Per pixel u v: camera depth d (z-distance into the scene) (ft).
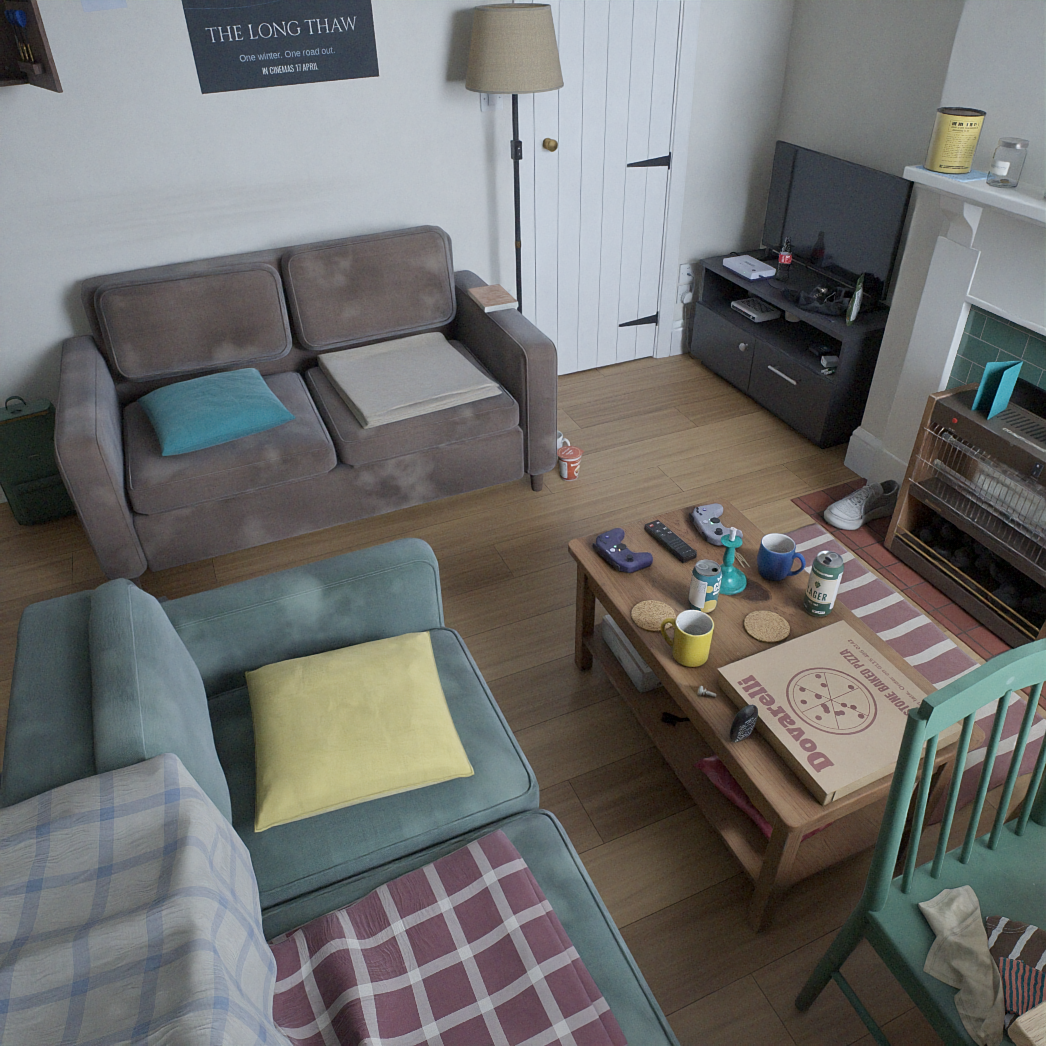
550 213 10.823
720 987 5.225
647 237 11.614
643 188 11.167
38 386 9.404
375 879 4.410
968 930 3.973
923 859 5.910
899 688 5.233
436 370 9.263
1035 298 7.233
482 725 5.256
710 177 11.486
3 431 8.836
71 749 3.834
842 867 5.880
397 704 4.910
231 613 5.392
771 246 11.410
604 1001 3.785
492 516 9.481
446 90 9.454
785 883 5.189
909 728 3.523
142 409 8.802
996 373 7.264
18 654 4.372
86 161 8.393
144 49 8.070
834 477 10.011
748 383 11.393
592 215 11.083
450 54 9.256
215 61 8.371
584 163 10.630
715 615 6.027
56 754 3.811
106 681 4.016
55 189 8.415
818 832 5.637
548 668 7.538
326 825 4.673
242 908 3.655
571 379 12.273
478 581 8.552
